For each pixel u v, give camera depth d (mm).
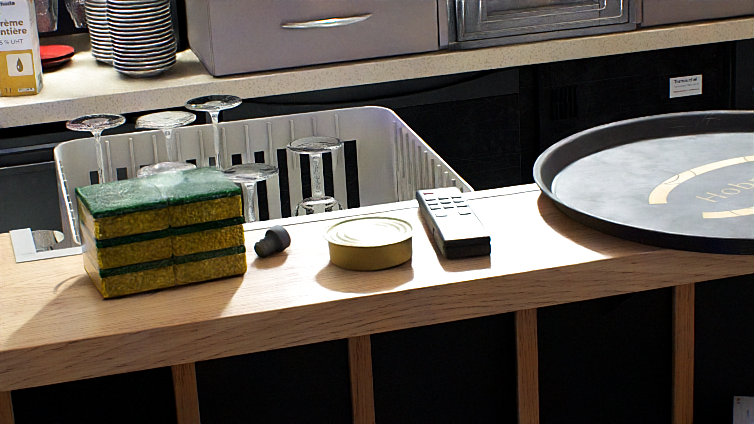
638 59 3254
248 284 1589
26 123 2925
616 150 1926
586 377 1766
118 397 1626
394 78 3090
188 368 1627
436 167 2005
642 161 1881
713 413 1825
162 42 3020
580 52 3178
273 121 2214
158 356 1506
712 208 1714
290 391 1675
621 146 1940
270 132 2214
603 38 3183
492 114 3189
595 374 1768
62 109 2935
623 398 1787
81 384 1611
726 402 1825
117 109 2962
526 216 1737
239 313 1519
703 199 1743
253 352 1651
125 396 1627
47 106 2926
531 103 3240
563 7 3157
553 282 1596
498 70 3173
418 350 1701
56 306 1560
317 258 1648
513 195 1807
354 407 1689
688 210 1712
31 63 2953
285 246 1663
